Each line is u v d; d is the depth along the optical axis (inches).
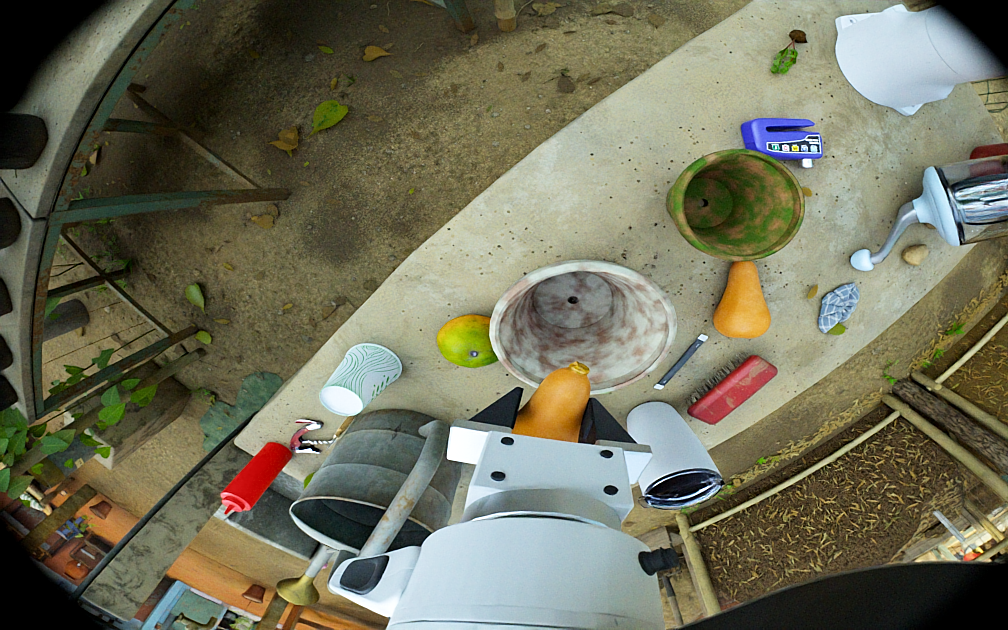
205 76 32.90
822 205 15.76
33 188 11.45
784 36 12.07
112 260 43.25
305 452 24.04
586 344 17.17
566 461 6.67
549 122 36.47
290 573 87.49
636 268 17.70
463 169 39.00
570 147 15.42
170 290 46.20
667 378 19.93
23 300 14.94
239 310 47.19
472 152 38.18
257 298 46.27
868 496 40.35
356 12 30.25
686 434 17.08
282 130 36.26
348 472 15.80
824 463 50.08
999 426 29.51
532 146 37.67
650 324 14.52
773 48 12.47
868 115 13.37
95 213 16.74
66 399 26.03
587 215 16.74
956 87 11.48
